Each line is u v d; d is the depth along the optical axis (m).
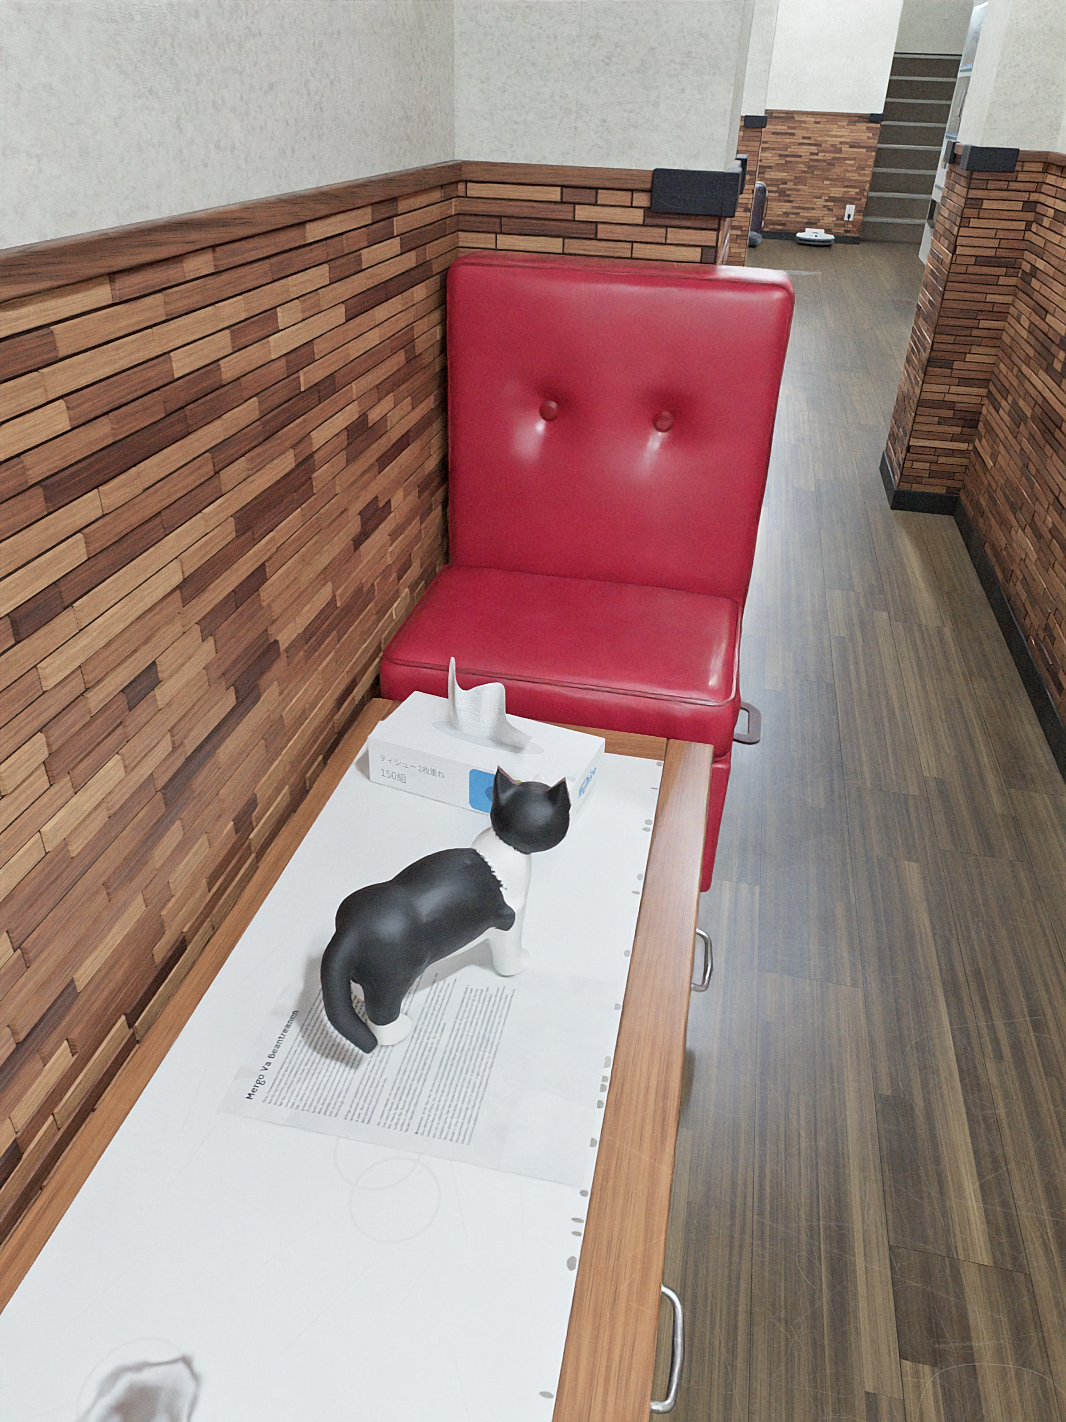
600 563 1.607
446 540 1.731
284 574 1.092
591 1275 0.711
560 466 1.546
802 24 8.263
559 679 1.343
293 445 1.080
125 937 0.876
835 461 3.602
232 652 0.997
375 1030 0.848
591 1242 0.731
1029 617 2.305
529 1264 0.713
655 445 1.522
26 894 0.728
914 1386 1.019
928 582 2.724
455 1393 0.641
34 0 0.627
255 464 0.988
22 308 0.645
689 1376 1.019
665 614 1.486
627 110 1.435
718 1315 1.071
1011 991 1.477
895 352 5.197
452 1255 0.716
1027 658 2.258
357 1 1.095
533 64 1.429
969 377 2.960
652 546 1.577
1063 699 2.014
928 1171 1.224
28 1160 0.778
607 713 1.340
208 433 0.896
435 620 1.444
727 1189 1.195
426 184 1.358
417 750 1.141
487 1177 0.768
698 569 1.587
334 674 1.291
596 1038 0.882
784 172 8.821
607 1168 0.782
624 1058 0.871
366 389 1.260
